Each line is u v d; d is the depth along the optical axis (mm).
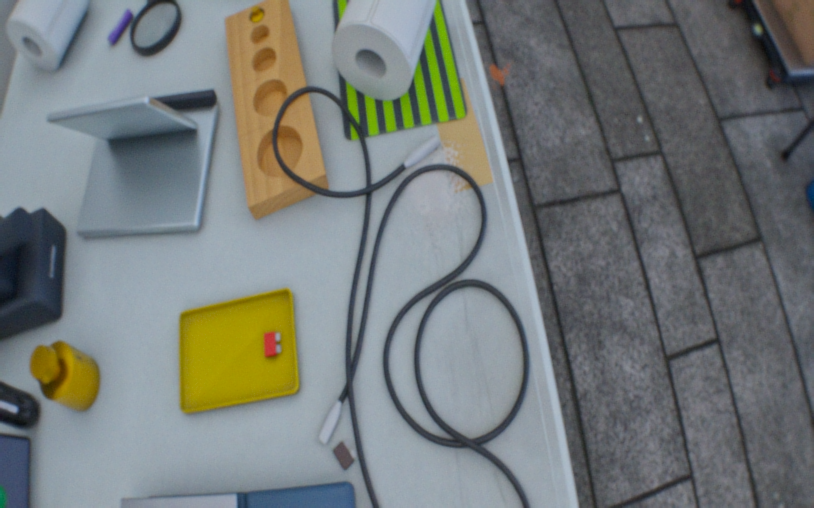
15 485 378
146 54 583
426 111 542
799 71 1409
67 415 437
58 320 470
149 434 434
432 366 456
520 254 490
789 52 1436
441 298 471
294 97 516
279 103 543
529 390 447
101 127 462
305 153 499
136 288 482
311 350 461
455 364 456
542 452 429
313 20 594
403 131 537
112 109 410
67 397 402
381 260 489
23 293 425
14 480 378
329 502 387
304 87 519
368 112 543
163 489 417
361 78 528
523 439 433
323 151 530
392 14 470
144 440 432
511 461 427
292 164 517
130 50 593
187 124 501
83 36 610
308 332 467
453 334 465
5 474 371
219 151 534
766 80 1500
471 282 474
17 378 448
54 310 455
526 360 449
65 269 490
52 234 470
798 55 1434
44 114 566
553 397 445
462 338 464
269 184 489
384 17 465
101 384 448
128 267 490
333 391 449
